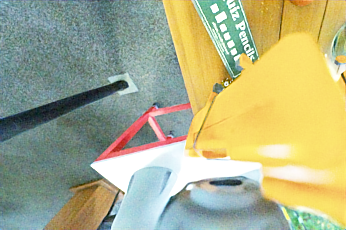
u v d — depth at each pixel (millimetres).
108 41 724
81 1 612
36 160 974
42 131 875
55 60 700
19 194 1100
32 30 612
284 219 61
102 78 811
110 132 1017
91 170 1164
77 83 787
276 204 67
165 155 476
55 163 1032
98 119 939
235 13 183
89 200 1108
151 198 406
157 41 788
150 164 481
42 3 576
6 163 920
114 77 821
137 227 336
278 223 54
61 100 467
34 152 936
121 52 768
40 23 609
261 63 71
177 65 890
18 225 1316
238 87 88
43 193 1164
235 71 229
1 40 595
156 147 462
